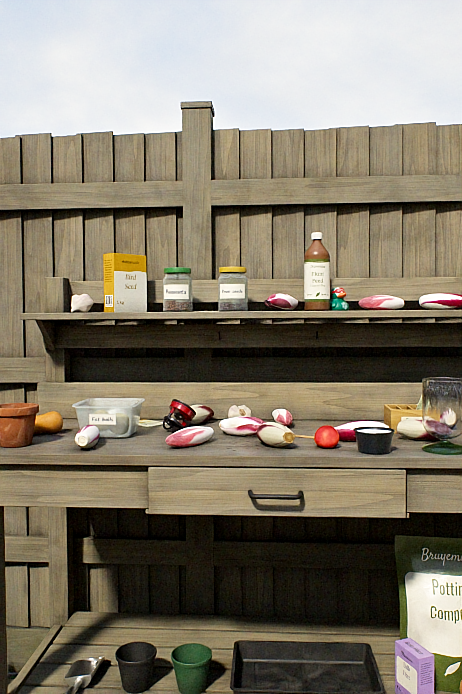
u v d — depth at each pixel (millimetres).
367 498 1372
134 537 2047
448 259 1954
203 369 1991
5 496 1450
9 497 1449
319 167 1972
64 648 1784
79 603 2073
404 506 1367
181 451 1440
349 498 1375
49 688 1590
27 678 1694
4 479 1449
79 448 1481
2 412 1471
